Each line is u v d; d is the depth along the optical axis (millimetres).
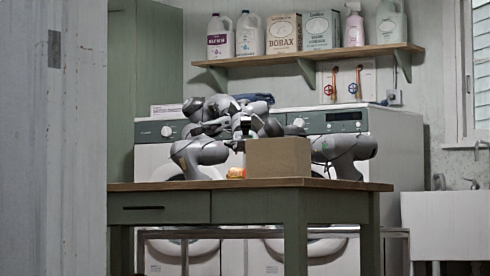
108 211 4545
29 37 2239
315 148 5271
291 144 4337
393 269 6231
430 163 6724
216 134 5685
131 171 7108
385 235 4927
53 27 2230
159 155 6669
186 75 7569
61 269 2214
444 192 6051
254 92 7317
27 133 2226
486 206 5939
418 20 6817
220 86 7338
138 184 4430
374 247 4631
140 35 7211
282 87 7224
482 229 5946
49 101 2211
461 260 5998
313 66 7090
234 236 5079
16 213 2226
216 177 6424
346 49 6745
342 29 7051
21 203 2222
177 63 7529
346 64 7016
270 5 7302
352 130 6090
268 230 5021
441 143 6700
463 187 6619
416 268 6481
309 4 7170
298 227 4137
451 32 6701
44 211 2194
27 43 2240
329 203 4376
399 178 6346
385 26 6714
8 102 2254
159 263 6622
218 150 5376
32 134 2220
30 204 2211
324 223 4761
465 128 6681
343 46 7040
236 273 6376
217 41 7254
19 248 2217
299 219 4140
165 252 6553
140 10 7222
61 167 2230
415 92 6797
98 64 2342
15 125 2241
